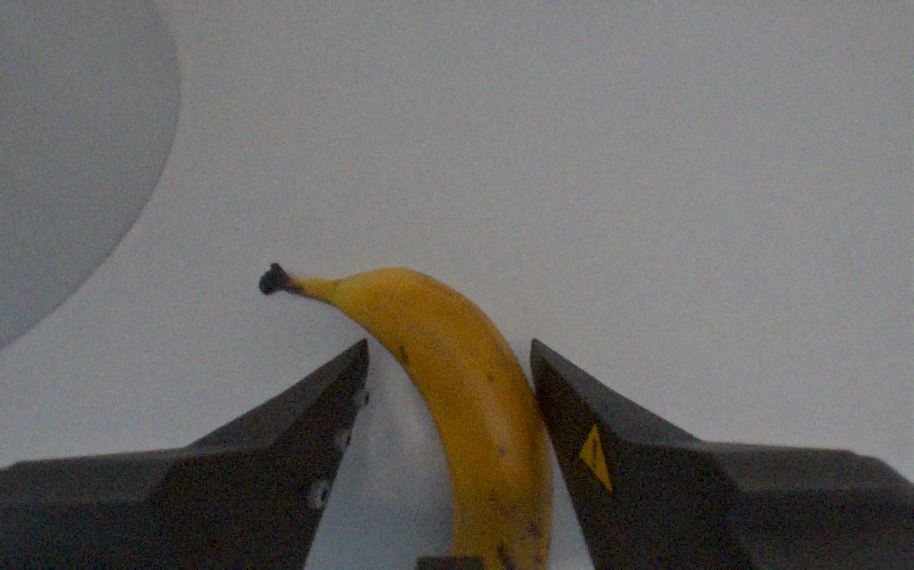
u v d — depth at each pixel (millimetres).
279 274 132
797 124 192
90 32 113
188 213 145
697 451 53
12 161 99
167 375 127
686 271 160
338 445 96
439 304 112
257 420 76
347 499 122
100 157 122
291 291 133
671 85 191
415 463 127
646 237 163
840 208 179
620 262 158
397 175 159
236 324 134
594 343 146
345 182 156
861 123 197
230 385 128
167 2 173
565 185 166
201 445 68
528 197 163
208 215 145
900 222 180
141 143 136
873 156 191
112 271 135
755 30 210
